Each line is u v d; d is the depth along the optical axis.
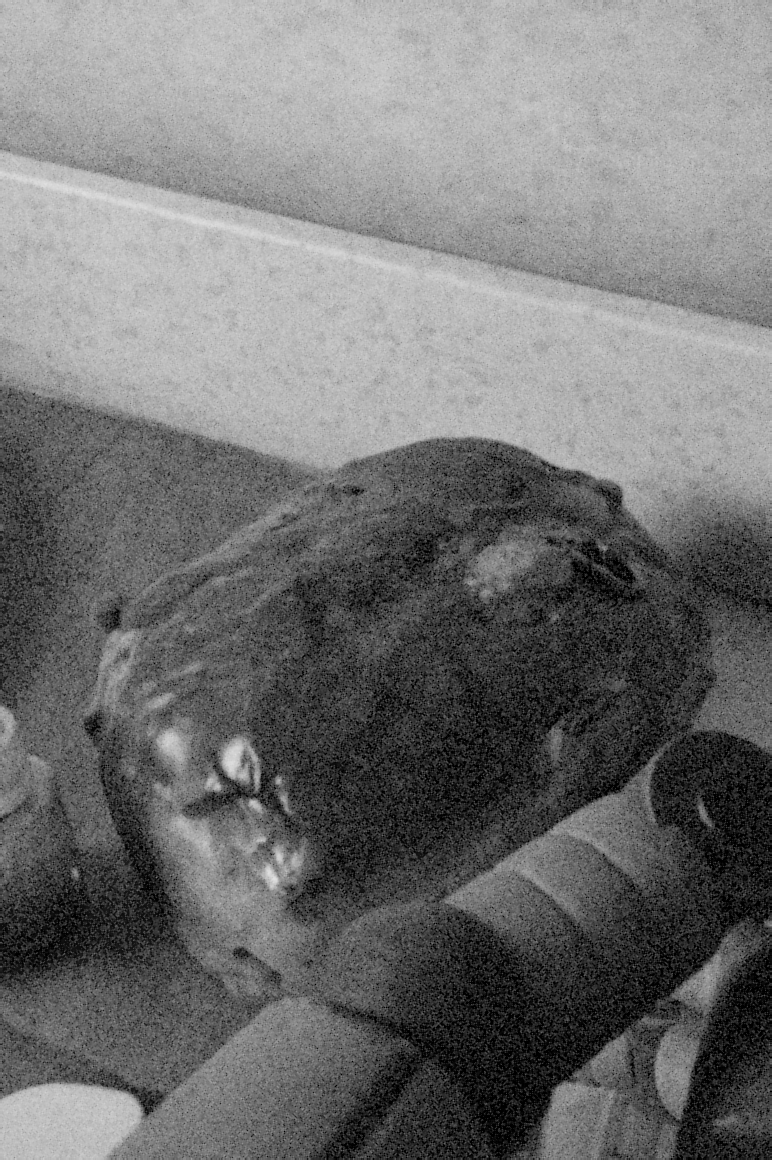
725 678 0.393
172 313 0.446
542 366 0.394
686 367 0.373
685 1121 0.081
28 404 0.496
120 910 0.318
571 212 0.400
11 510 0.443
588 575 0.290
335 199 0.435
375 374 0.425
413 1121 0.066
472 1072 0.071
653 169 0.380
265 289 0.421
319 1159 0.063
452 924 0.078
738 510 0.399
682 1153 0.077
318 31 0.396
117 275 0.445
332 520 0.299
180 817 0.262
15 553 0.424
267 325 0.431
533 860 0.084
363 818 0.240
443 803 0.248
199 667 0.267
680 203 0.383
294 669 0.257
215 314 0.438
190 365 0.459
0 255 0.463
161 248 0.428
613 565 0.295
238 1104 0.066
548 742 0.264
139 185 0.431
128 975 0.303
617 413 0.394
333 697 0.253
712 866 0.086
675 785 0.089
